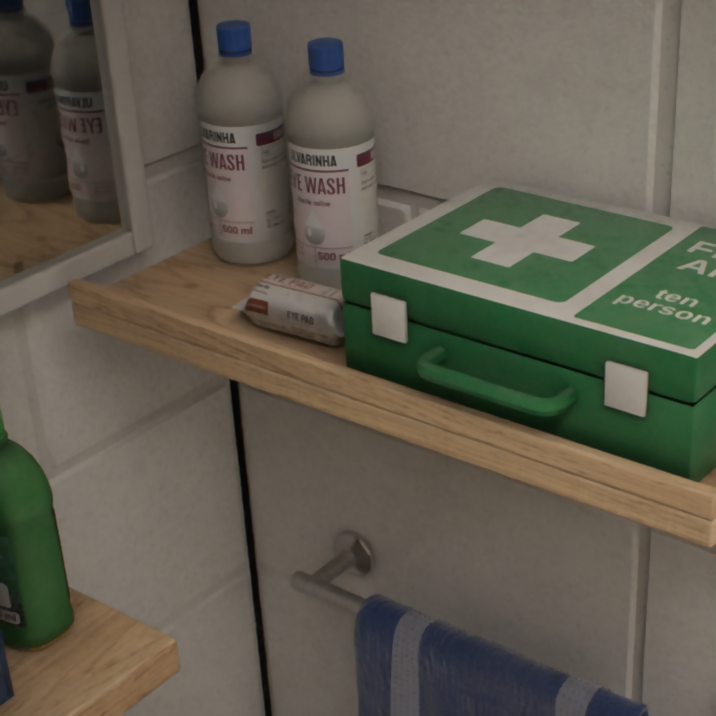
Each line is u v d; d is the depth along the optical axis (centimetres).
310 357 102.8
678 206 104.8
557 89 106.8
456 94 112.4
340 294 107.1
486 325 93.4
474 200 107.0
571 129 107.5
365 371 101.8
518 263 97.0
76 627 99.6
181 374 136.6
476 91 111.2
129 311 112.0
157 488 138.2
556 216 104.0
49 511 94.3
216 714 155.7
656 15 99.8
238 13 122.4
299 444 140.9
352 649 149.5
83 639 98.5
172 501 140.5
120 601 138.4
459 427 96.1
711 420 89.0
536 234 101.2
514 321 91.9
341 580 145.8
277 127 117.2
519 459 94.1
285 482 144.6
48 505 93.9
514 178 112.5
